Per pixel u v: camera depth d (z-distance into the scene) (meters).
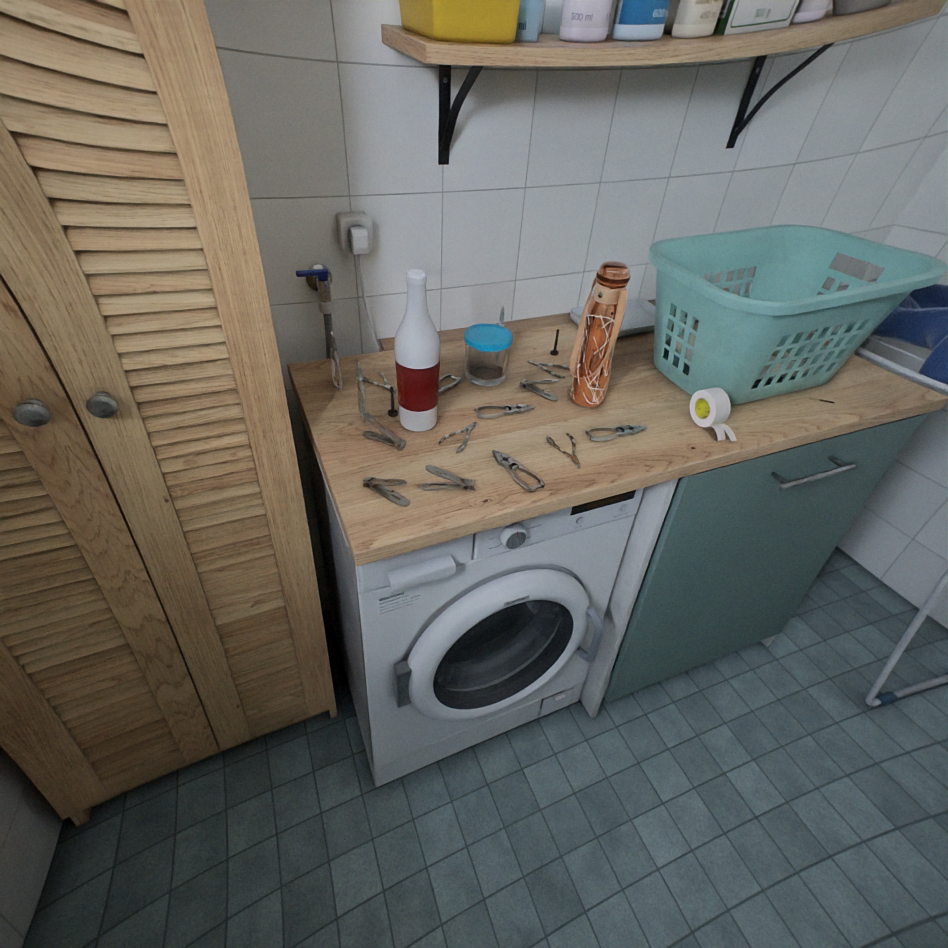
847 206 1.755
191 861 1.353
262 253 1.166
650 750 1.589
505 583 1.130
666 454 1.086
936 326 1.434
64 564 0.985
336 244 1.212
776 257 1.410
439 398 1.188
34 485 0.893
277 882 1.326
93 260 0.755
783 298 1.442
